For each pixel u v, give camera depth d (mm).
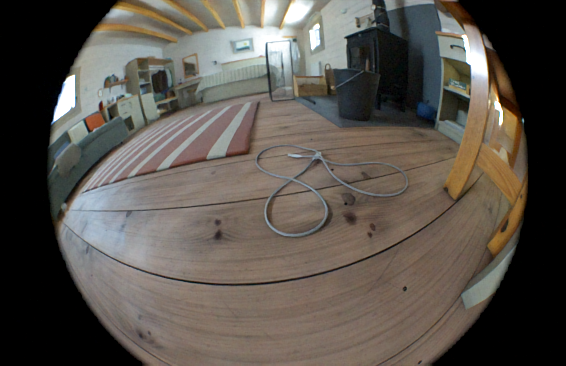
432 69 604
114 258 113
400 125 596
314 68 3056
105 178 388
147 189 305
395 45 597
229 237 198
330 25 1829
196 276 141
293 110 875
